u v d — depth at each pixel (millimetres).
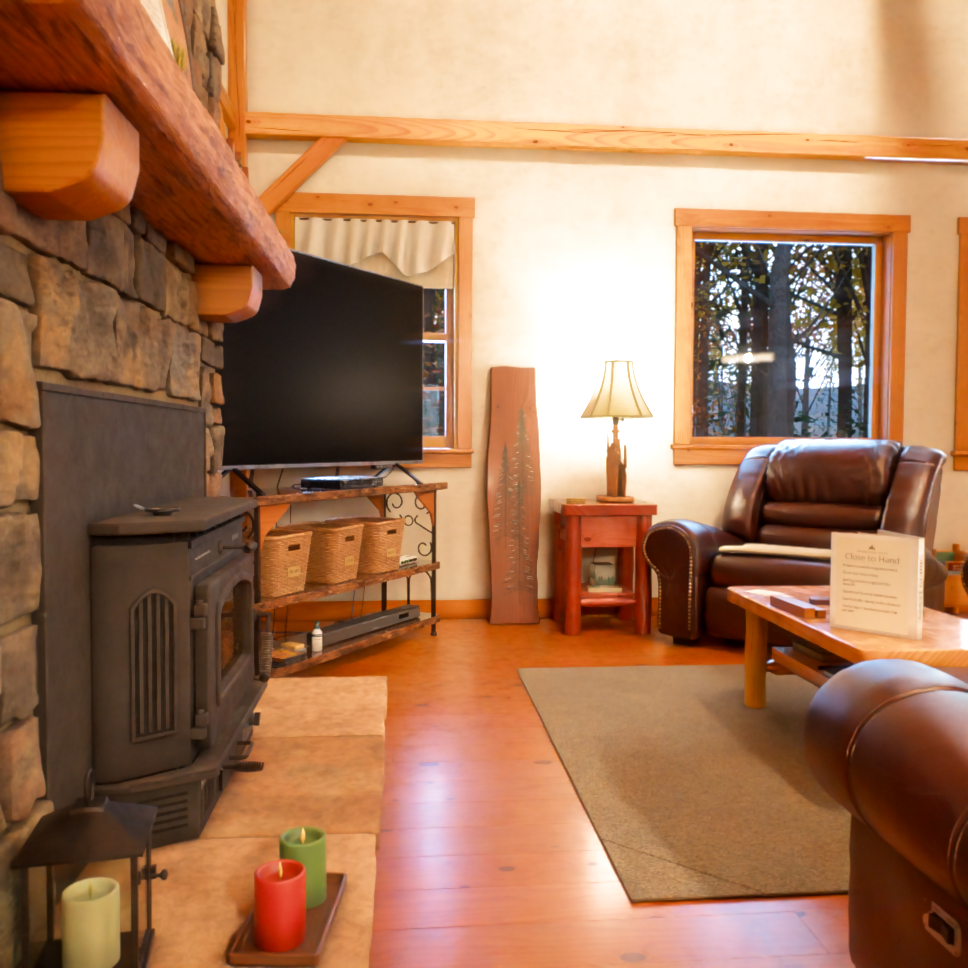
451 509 5215
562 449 5261
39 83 1225
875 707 1511
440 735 3160
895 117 5369
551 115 5178
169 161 1577
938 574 4225
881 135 5365
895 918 1534
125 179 1376
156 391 2126
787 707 3482
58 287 1472
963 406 5460
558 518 5143
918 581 2629
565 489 5272
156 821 1670
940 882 1306
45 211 1361
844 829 2386
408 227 5118
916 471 4521
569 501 4833
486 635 4788
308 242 5044
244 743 2069
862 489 4613
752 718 3341
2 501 1269
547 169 5188
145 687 1668
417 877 2132
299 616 5143
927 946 1436
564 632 4824
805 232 5376
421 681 3867
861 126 5352
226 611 2237
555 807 2544
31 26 1058
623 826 2397
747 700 3480
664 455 5320
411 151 5112
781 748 3015
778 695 3647
